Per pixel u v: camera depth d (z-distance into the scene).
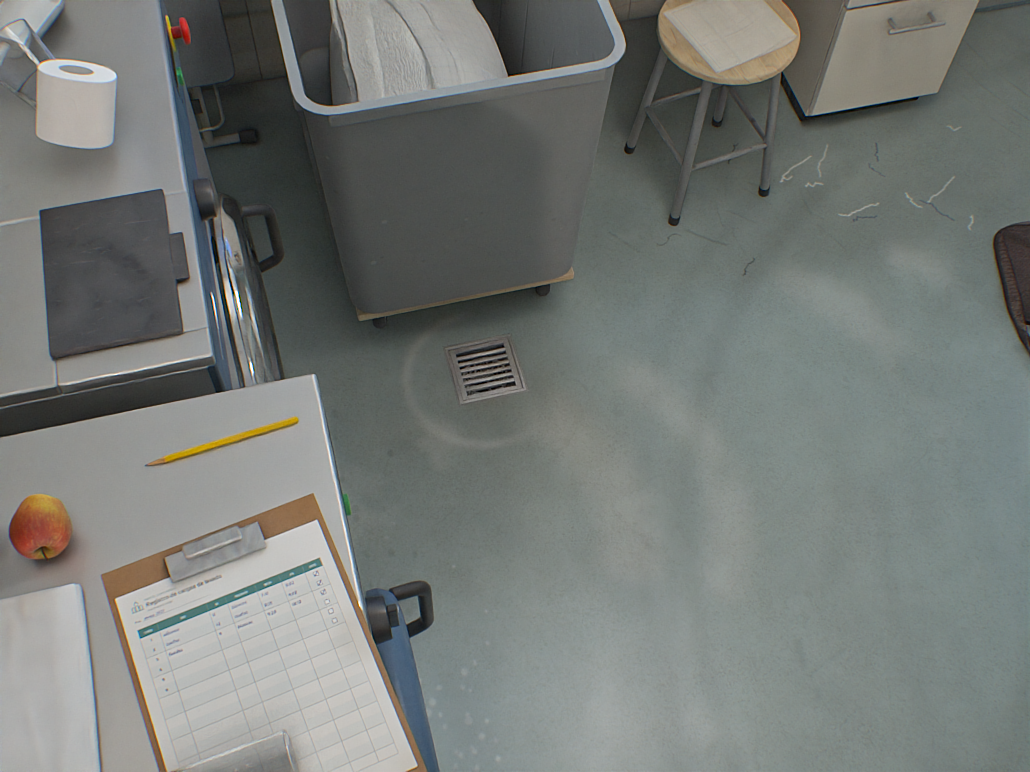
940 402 2.565
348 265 2.323
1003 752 2.177
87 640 1.150
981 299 2.711
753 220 2.817
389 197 2.139
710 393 2.564
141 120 1.507
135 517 1.221
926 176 2.901
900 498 2.443
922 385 2.587
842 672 2.249
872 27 2.689
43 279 1.375
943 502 2.440
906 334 2.656
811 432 2.520
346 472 2.446
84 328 1.327
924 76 2.884
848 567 2.361
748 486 2.450
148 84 1.539
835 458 2.488
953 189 2.881
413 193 2.147
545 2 2.375
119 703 1.121
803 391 2.572
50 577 1.185
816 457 2.488
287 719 1.113
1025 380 2.600
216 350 1.380
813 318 2.673
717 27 2.502
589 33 2.133
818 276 2.735
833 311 2.685
